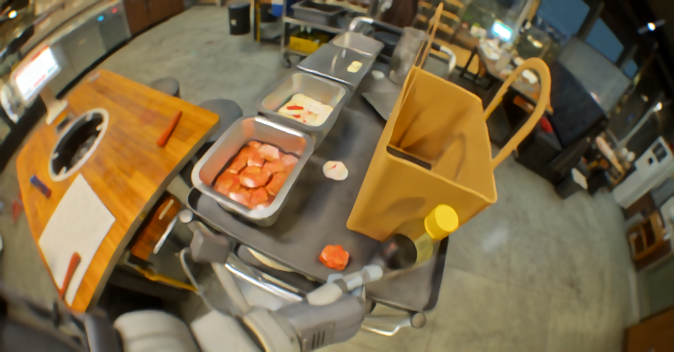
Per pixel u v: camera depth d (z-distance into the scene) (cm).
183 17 296.3
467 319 103.8
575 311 105.1
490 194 22.5
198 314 83.3
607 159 156.3
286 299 31.2
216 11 318.3
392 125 26.6
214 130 64.9
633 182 196.3
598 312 101.2
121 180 45.2
